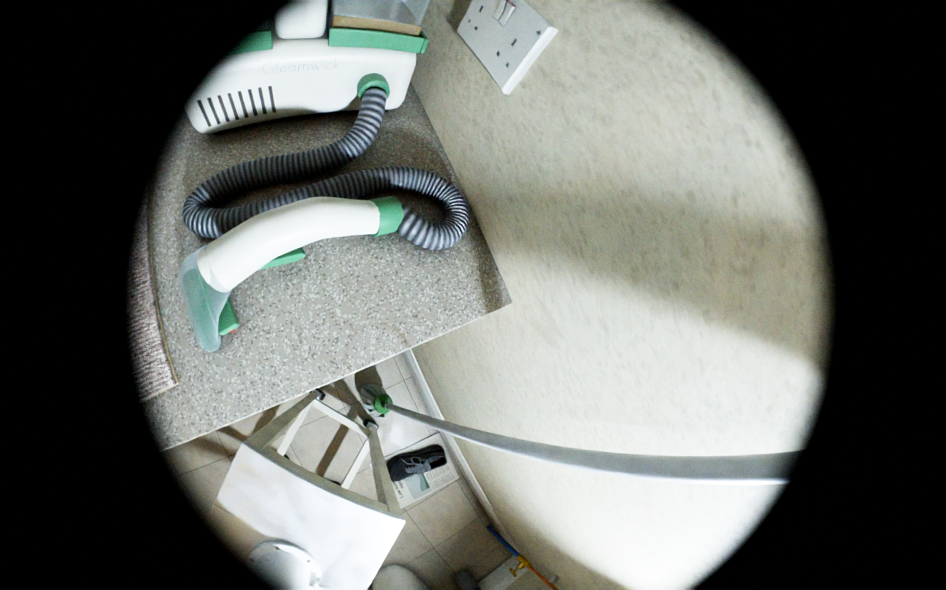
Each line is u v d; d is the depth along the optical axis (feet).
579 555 1.382
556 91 0.556
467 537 3.248
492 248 1.081
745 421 0.396
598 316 0.743
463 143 0.978
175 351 0.424
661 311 0.560
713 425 0.478
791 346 0.290
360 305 0.775
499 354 1.341
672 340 0.552
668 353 0.570
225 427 2.076
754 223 0.313
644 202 0.507
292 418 1.445
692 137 0.353
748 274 0.352
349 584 0.748
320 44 0.495
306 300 0.688
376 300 0.805
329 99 0.717
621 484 0.837
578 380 0.904
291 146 0.732
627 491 0.815
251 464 0.747
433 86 0.984
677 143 0.385
